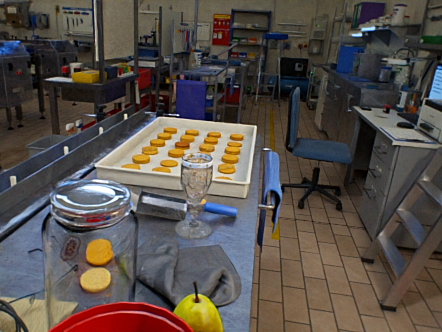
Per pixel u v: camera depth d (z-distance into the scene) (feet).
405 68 11.734
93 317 1.311
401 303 6.225
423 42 8.613
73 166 3.454
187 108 12.143
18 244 2.205
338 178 11.640
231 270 2.073
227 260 2.162
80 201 1.318
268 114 20.380
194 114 12.178
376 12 15.253
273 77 25.233
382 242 6.866
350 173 10.731
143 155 3.660
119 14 9.037
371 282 6.720
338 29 24.621
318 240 8.007
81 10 26.917
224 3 25.239
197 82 11.829
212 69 14.359
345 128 11.910
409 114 9.253
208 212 2.735
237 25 24.501
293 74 25.289
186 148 4.078
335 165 12.820
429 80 9.749
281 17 24.946
